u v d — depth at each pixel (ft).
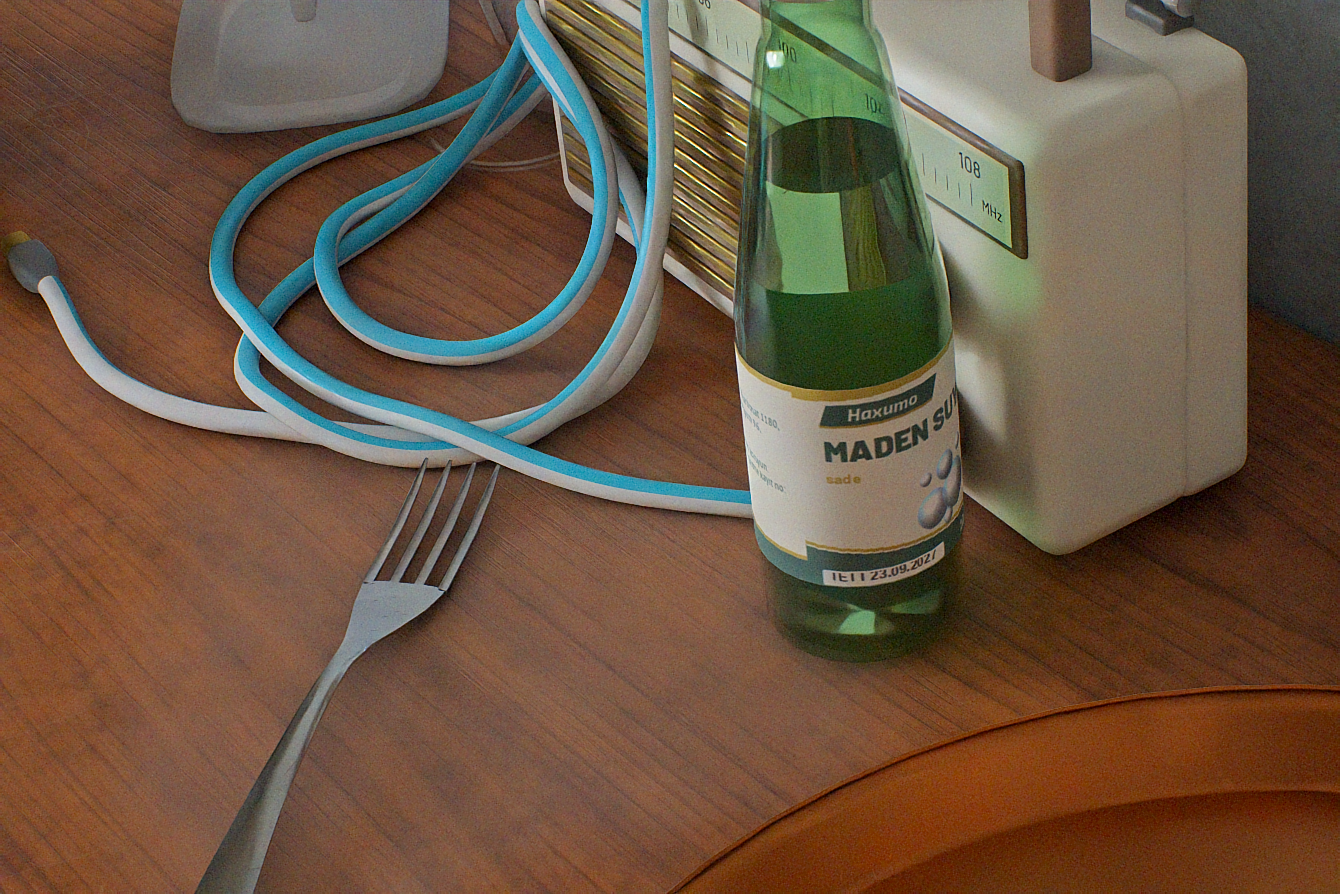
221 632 2.760
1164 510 2.766
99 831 2.567
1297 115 2.881
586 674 2.665
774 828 2.391
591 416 2.965
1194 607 2.657
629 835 2.502
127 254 3.278
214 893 2.460
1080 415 2.615
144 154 3.441
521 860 2.491
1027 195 2.496
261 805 2.517
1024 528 2.700
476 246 3.223
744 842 2.381
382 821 2.544
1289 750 2.456
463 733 2.620
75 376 3.105
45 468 2.985
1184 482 2.727
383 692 2.673
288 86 3.531
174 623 2.776
